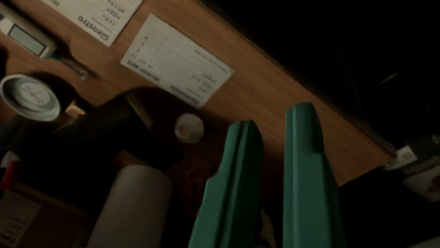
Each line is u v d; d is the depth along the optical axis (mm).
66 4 435
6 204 598
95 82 525
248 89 503
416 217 931
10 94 542
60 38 475
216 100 525
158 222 612
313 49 1221
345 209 876
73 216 662
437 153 706
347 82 728
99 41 471
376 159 581
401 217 965
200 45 459
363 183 938
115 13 436
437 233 940
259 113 535
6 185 507
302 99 506
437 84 776
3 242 566
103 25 450
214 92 511
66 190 693
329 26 925
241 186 116
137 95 535
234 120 551
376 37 1009
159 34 451
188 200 595
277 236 1021
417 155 726
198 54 467
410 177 762
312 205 93
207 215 108
